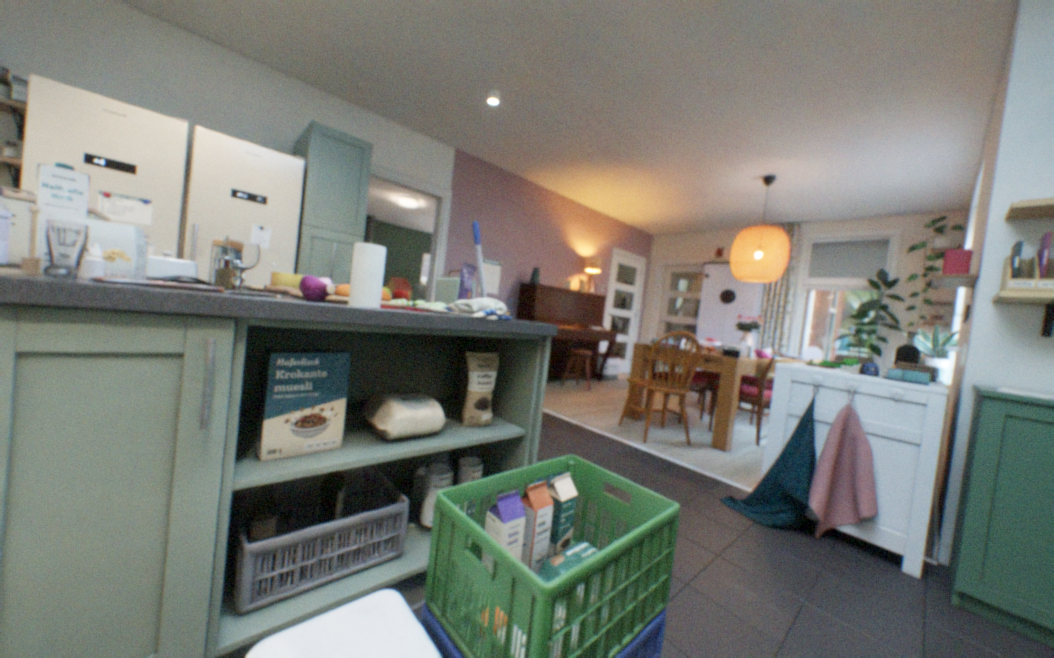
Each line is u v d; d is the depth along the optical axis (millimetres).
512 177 4788
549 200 5264
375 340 1416
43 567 598
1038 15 1627
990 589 1362
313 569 949
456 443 1136
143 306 623
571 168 4405
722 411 3021
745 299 5522
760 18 2039
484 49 2539
